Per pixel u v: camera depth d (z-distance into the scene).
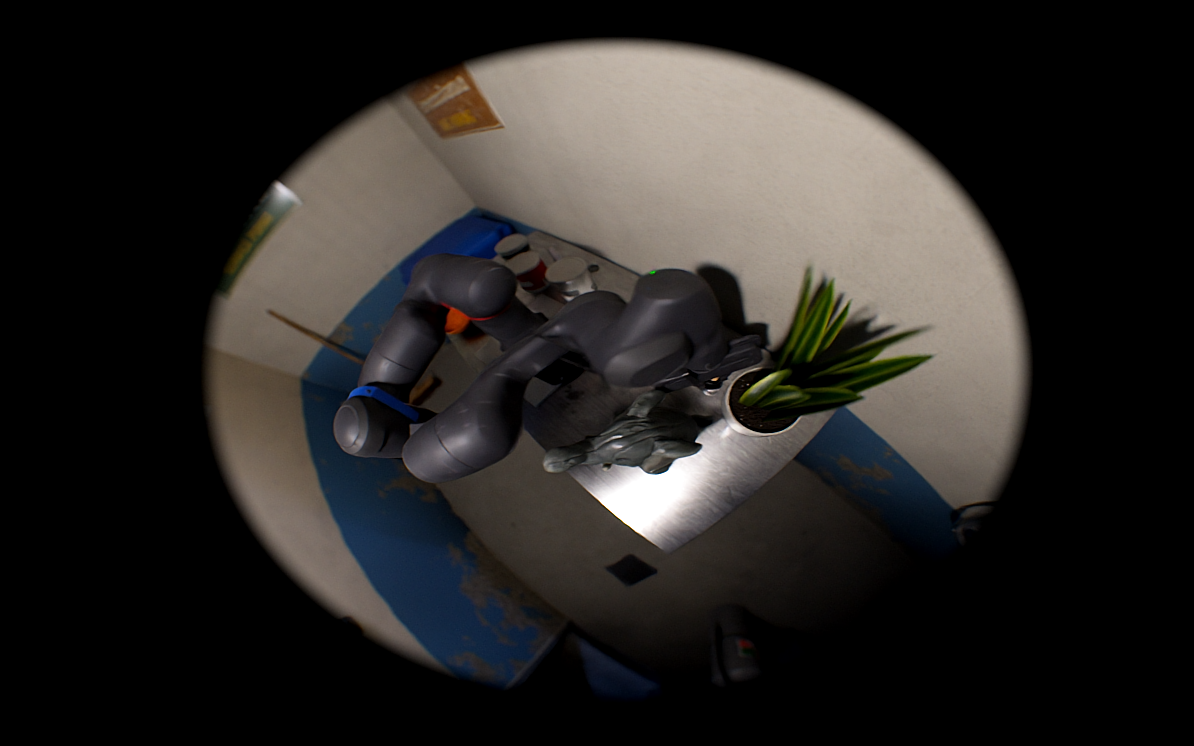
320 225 0.714
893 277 0.223
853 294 0.301
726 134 0.207
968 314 0.159
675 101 0.188
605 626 1.009
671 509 0.536
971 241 0.107
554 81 0.216
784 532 1.081
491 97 0.300
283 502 0.537
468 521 1.427
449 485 1.545
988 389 0.175
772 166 0.216
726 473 0.542
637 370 0.313
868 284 0.265
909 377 0.309
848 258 0.260
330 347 1.129
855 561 0.880
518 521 1.380
